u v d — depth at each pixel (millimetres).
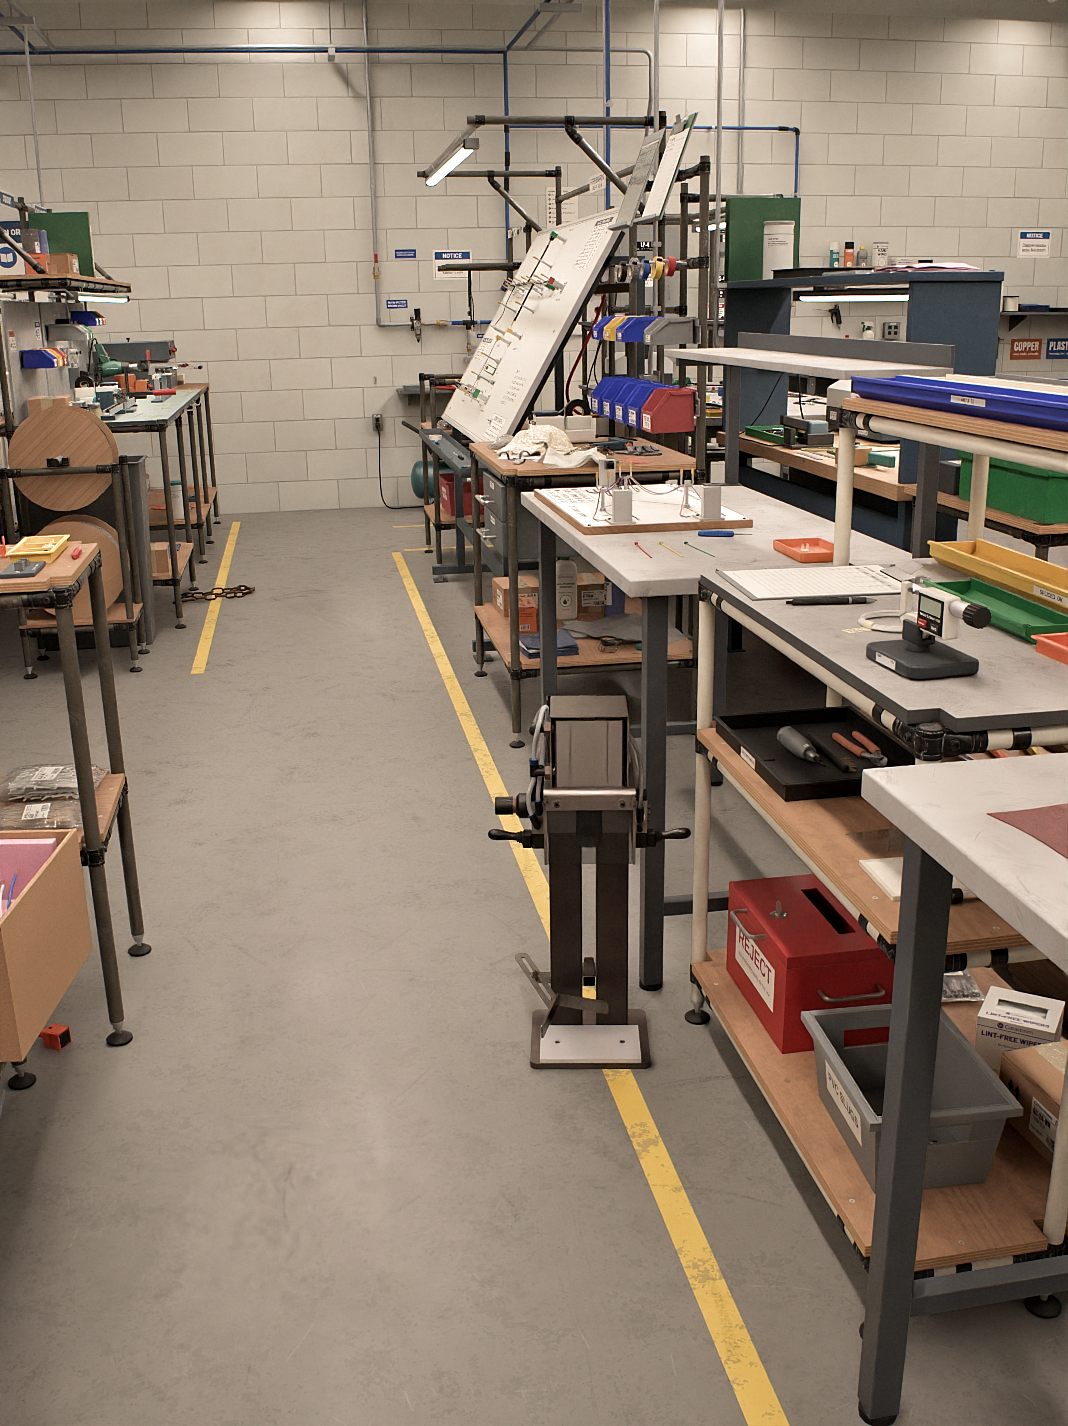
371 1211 2010
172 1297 1833
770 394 4820
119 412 5832
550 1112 2253
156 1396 1660
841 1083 1854
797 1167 2093
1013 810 1274
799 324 9195
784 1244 1920
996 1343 1719
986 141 9035
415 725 4348
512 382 5134
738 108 8691
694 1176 2078
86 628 4980
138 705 4627
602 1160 2122
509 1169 2104
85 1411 1636
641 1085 2326
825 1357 1706
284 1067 2401
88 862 2370
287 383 8723
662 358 4740
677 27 8474
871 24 8672
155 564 5691
